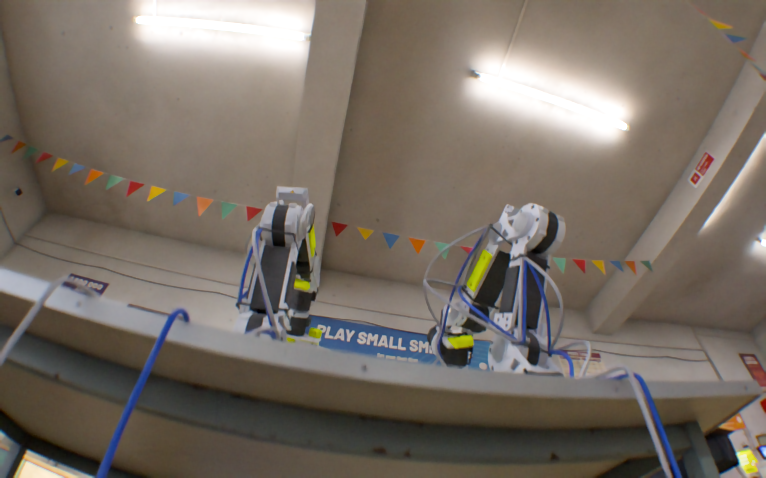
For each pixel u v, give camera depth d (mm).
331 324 2940
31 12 1886
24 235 2769
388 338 2952
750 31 1794
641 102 2271
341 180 2813
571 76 2218
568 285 3444
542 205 2879
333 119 2200
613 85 2222
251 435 330
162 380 340
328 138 2281
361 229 2684
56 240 2845
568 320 3537
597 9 1921
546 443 374
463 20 2055
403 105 2428
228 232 3170
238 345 311
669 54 2025
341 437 344
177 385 341
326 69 2006
